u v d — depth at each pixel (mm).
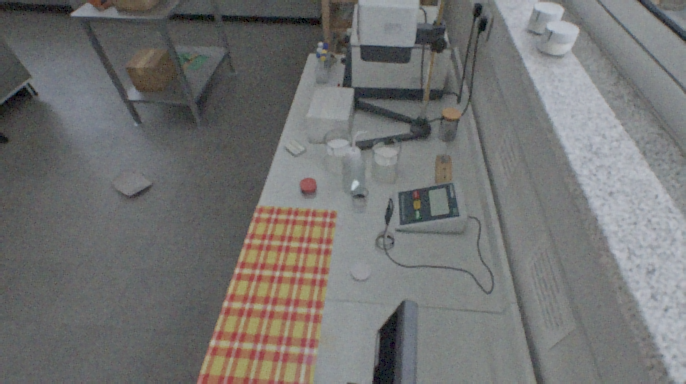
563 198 638
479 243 1052
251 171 2533
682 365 312
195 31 4029
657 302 350
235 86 3269
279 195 1180
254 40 3878
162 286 1943
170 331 1780
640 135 521
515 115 885
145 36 3950
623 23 647
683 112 504
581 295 567
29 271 2007
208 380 807
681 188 451
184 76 2548
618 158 488
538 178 740
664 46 550
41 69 3482
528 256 865
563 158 502
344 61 1479
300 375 813
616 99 582
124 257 2066
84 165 2579
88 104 3086
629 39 623
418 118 1334
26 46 3801
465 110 1396
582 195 451
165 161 2605
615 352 482
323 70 1580
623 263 379
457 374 815
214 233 2177
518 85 877
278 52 3697
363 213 1128
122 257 2066
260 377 811
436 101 1537
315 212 1130
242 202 2341
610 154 493
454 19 1962
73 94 3190
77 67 3505
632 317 354
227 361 834
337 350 851
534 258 833
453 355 843
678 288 360
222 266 2024
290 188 1201
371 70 1435
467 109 1400
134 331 1781
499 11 822
